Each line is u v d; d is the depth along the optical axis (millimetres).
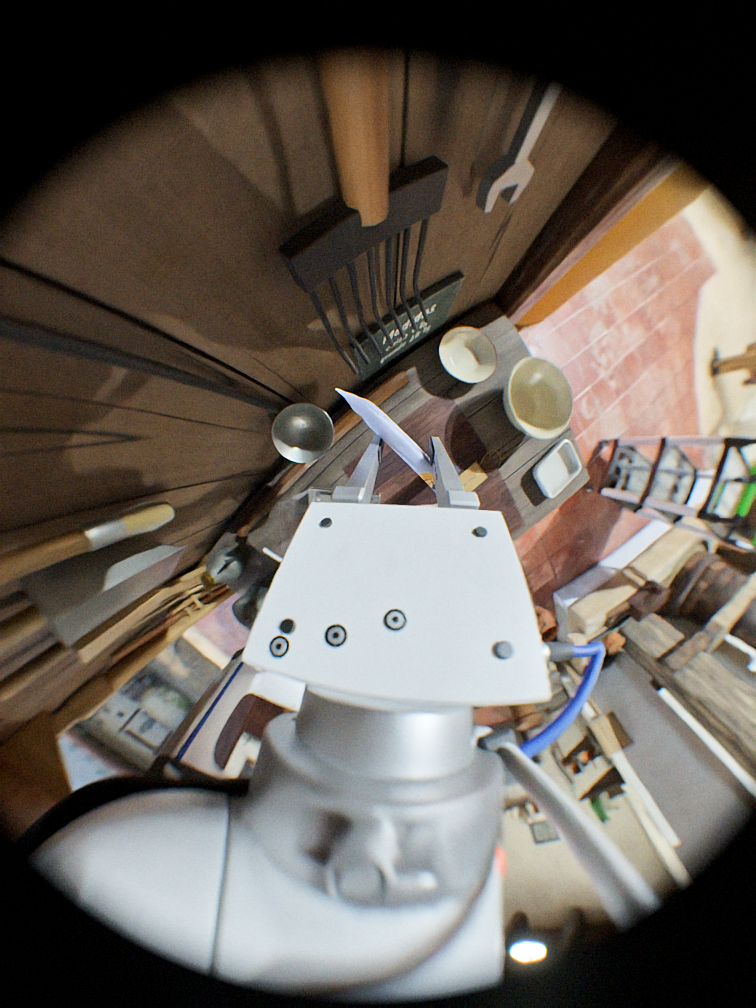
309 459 285
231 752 942
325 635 60
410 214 55
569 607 1190
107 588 118
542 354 858
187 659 2385
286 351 156
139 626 443
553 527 1239
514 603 60
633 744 536
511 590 64
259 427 246
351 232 57
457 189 54
